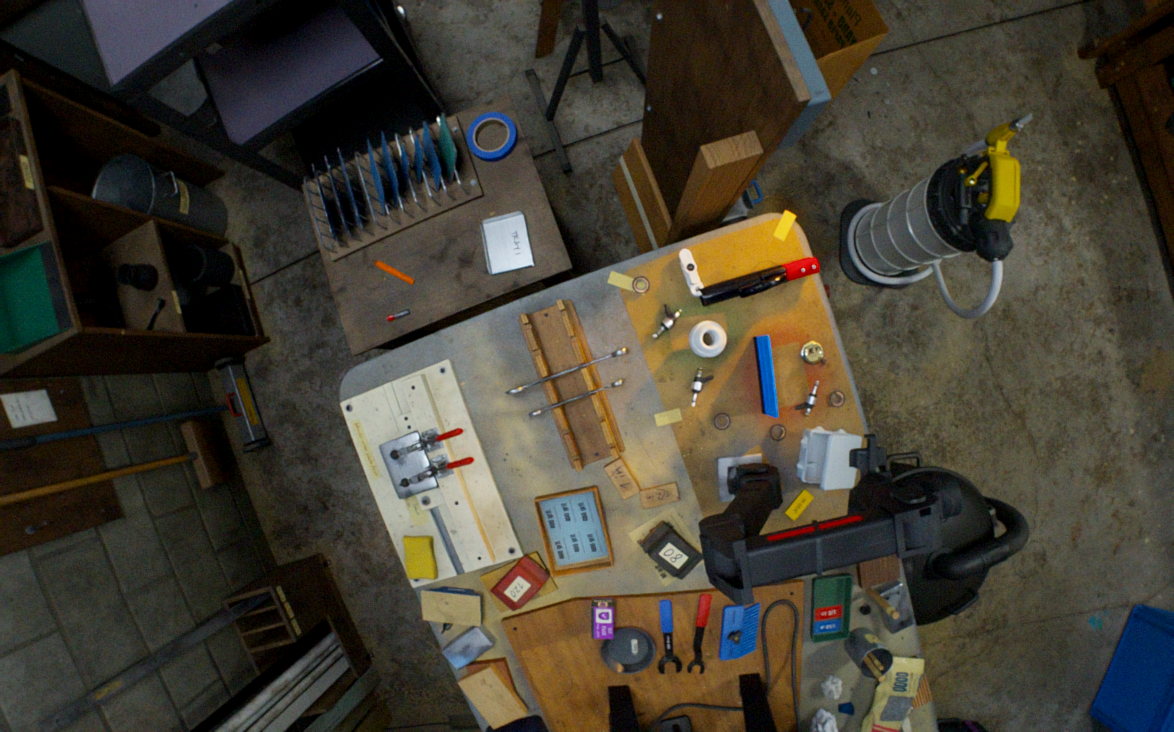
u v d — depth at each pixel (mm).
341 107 1714
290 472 2007
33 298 1112
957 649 1961
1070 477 1898
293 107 1251
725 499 1021
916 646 1039
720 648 1011
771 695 1036
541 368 972
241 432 1906
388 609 2029
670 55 938
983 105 1816
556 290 1017
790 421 1017
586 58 1864
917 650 1039
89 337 1184
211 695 1481
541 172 1899
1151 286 1833
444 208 1111
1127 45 1640
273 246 1951
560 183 1900
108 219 1376
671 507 1036
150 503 1531
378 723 1971
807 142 1857
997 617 1947
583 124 1882
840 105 1842
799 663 1030
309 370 1977
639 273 1010
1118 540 1907
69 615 1155
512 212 1123
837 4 1468
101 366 1411
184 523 1642
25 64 1353
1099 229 1828
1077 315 1855
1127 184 1810
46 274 1104
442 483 999
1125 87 1695
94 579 1257
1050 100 1801
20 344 1081
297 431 1994
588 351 1014
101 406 1456
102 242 1470
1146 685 1761
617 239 1907
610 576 1049
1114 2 1757
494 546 1032
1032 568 1928
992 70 1804
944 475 647
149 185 1737
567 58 1497
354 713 1904
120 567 1347
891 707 992
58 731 1025
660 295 1011
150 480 1560
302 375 1979
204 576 1645
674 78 978
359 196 1115
